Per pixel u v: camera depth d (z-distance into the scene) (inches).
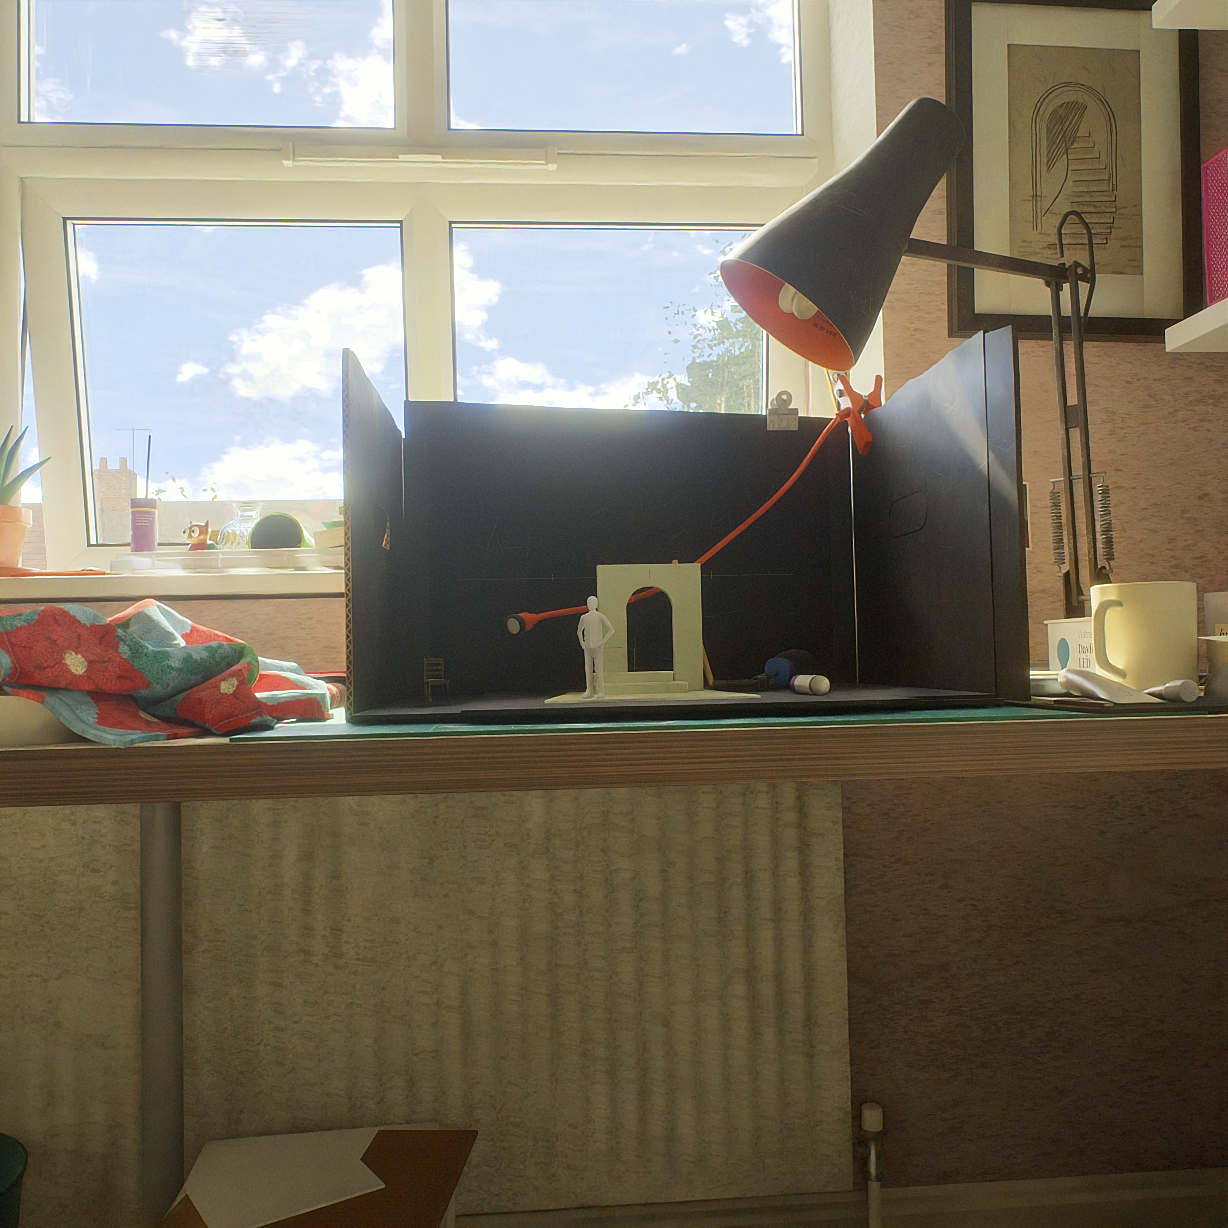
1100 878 55.32
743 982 50.18
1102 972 55.14
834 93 63.05
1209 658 47.13
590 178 62.79
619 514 42.80
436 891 49.33
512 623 36.60
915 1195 53.62
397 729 26.32
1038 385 56.04
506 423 42.62
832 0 63.09
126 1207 47.67
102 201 61.46
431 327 63.85
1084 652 40.29
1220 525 56.54
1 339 59.48
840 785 50.92
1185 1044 55.34
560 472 42.70
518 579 42.42
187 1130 48.20
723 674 42.86
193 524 50.23
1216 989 55.58
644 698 30.30
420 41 61.89
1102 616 34.70
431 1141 45.46
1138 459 56.32
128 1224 47.65
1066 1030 54.88
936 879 54.64
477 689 42.15
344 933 48.84
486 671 42.20
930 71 56.22
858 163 35.64
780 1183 49.96
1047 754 26.47
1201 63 57.42
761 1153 50.16
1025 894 54.98
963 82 54.91
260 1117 48.29
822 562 43.32
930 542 35.04
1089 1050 54.94
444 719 29.75
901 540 37.78
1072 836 55.28
